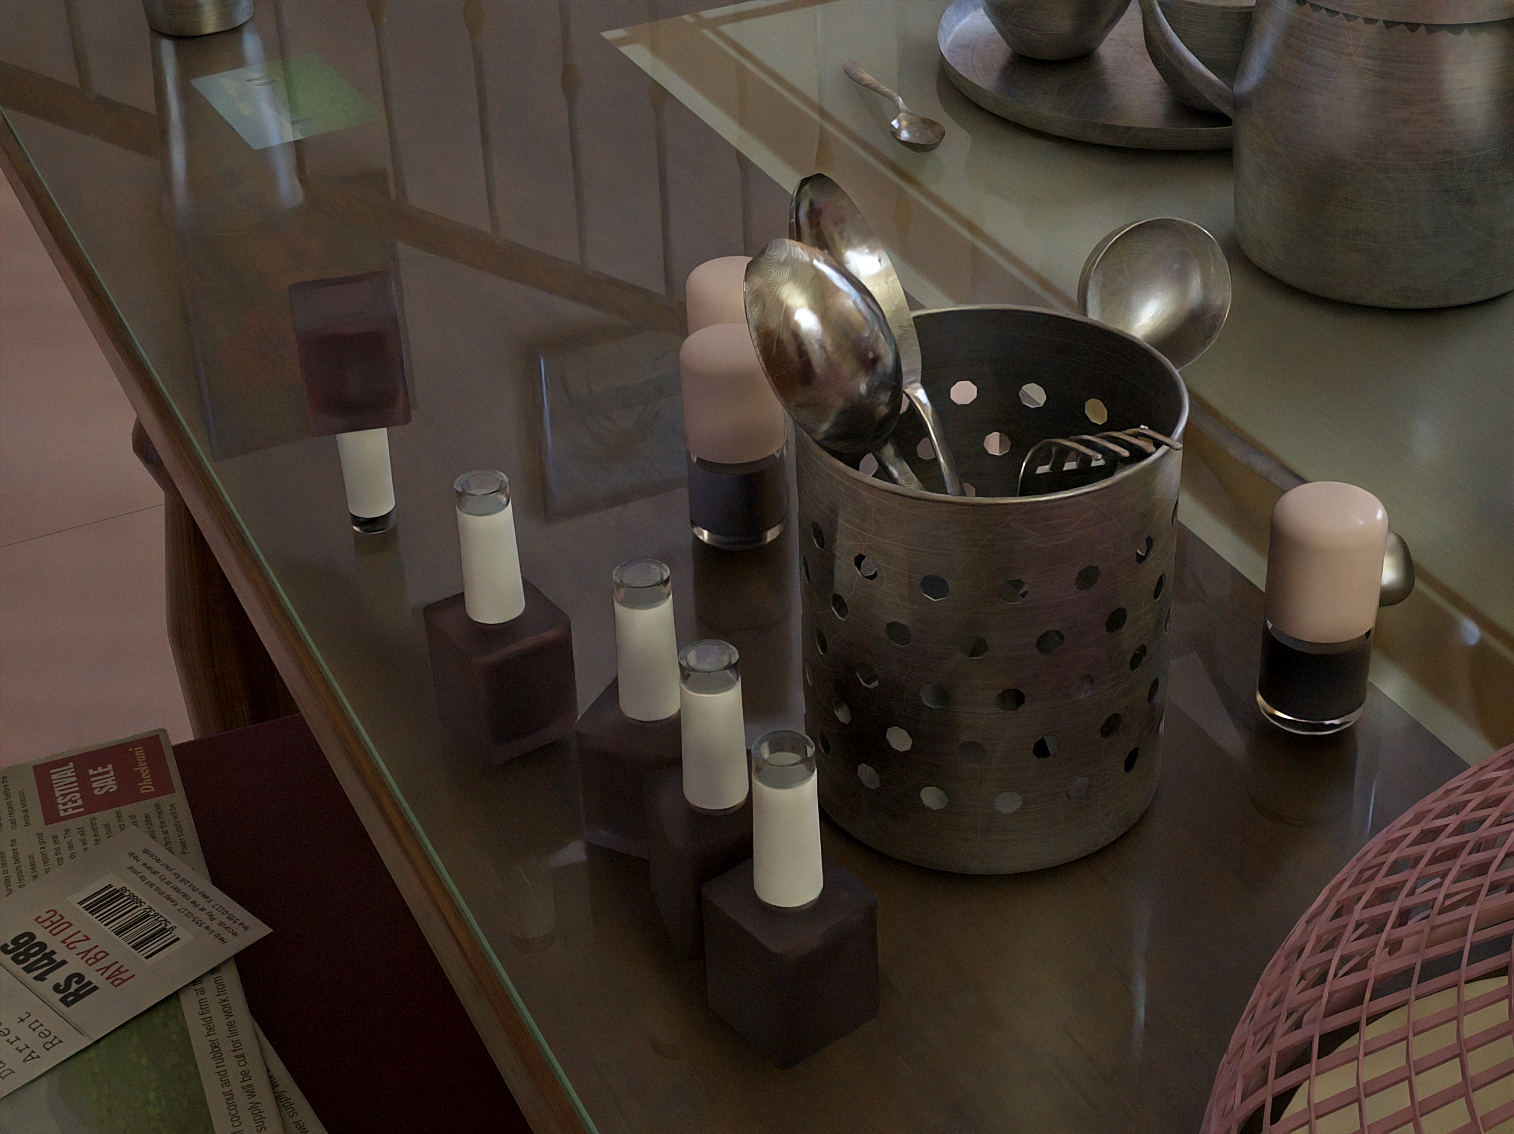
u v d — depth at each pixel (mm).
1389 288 876
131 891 1031
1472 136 841
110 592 2138
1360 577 651
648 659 622
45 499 2270
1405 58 832
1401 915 588
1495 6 824
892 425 604
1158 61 1016
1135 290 858
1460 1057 440
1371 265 872
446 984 1062
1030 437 672
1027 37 1065
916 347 639
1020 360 660
